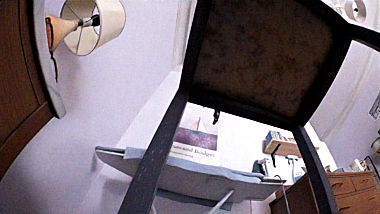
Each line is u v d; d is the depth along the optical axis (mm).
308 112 394
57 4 333
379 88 1396
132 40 1033
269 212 820
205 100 433
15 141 105
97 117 820
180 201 812
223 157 1203
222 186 703
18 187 241
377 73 1437
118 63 935
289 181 1039
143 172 209
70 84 551
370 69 1632
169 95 1850
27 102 129
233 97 452
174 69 2510
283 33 321
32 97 138
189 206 835
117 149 714
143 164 220
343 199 445
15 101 106
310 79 370
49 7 302
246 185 672
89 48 474
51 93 167
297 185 645
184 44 2356
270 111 457
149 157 233
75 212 592
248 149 1308
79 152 673
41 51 129
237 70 403
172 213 780
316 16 270
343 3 1331
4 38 64
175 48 2314
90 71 677
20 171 271
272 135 1301
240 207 855
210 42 373
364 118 1784
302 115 412
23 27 90
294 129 435
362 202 387
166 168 679
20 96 114
